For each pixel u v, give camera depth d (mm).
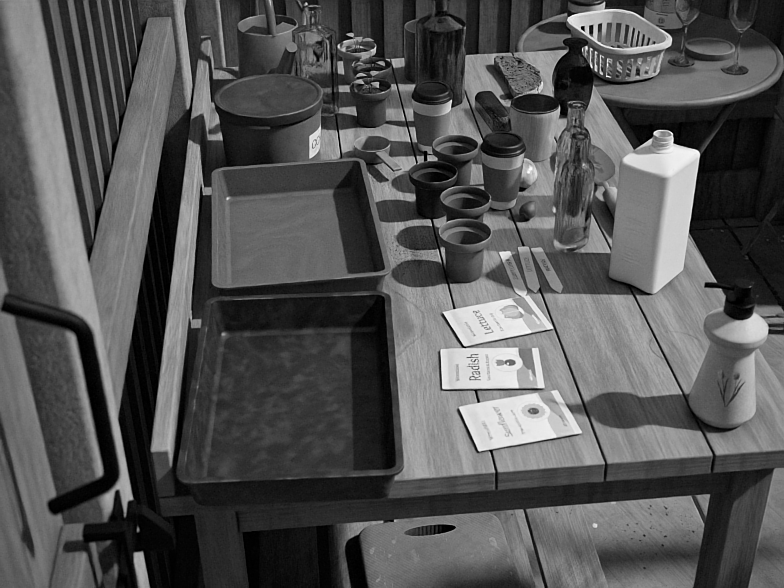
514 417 1294
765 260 3181
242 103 1762
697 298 1503
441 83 1844
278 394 1340
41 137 788
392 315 1392
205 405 1300
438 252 1611
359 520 1301
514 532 1983
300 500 1183
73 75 1213
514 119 1810
